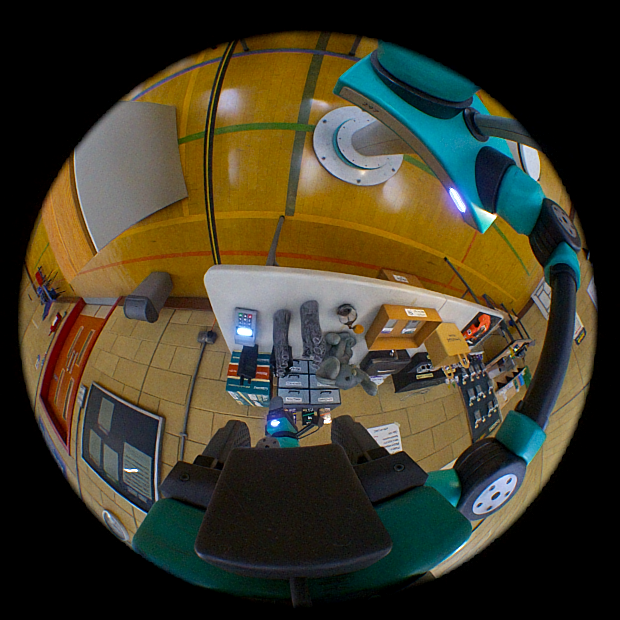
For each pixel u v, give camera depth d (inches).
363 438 2.78
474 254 41.60
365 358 32.98
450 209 31.41
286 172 28.77
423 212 34.33
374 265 49.53
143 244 35.21
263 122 17.94
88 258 8.42
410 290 20.33
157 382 33.66
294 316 23.23
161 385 33.56
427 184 27.60
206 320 50.97
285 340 18.52
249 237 41.28
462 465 4.06
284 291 19.78
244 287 18.96
